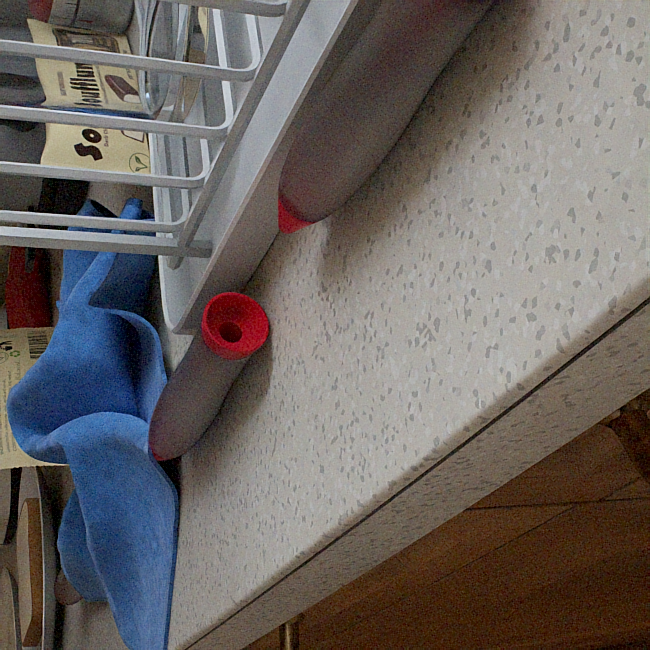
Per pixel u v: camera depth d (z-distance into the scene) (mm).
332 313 283
